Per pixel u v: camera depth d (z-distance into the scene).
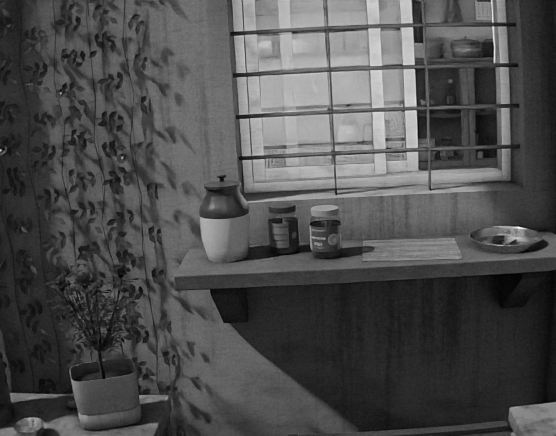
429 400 2.119
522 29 1.855
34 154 1.987
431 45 4.856
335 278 1.757
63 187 2.006
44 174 1.964
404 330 2.069
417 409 2.128
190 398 2.145
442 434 1.559
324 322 2.071
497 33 2.008
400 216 1.991
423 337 2.072
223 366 2.116
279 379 2.119
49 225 2.034
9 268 2.071
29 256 2.022
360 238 2.009
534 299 2.033
